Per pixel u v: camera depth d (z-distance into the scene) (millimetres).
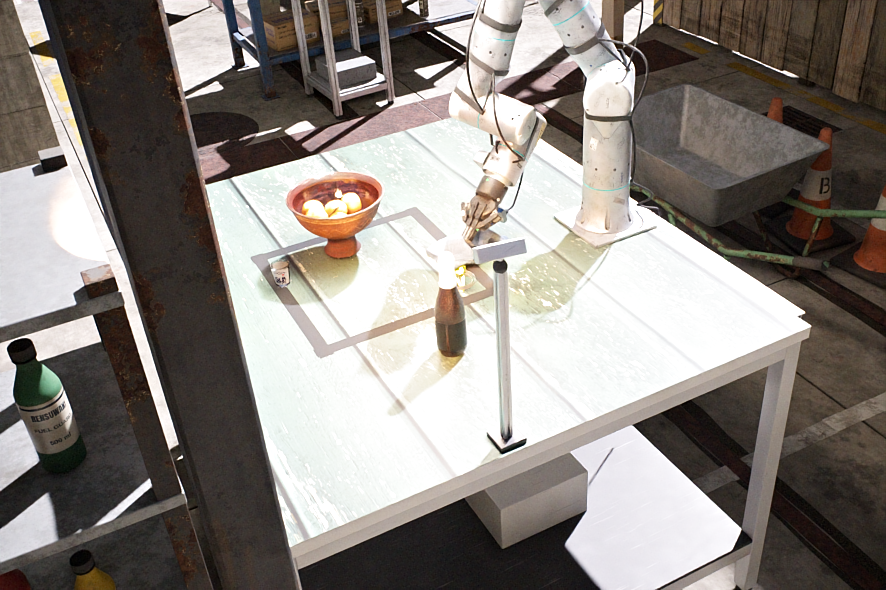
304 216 2372
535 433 1905
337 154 3039
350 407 2009
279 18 5910
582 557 2500
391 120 5501
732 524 2557
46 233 1262
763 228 3929
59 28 703
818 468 3023
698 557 2474
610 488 2695
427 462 1857
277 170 2972
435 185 2817
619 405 1957
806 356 3487
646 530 2560
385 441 1915
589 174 2449
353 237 2520
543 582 2442
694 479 3021
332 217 2433
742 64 5848
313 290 2392
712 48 6105
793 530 2823
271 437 1948
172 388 898
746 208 3608
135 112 755
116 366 1181
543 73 5940
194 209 819
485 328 2209
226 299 877
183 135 782
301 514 1767
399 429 1942
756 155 3836
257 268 2498
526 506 2497
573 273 2376
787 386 2226
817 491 2944
